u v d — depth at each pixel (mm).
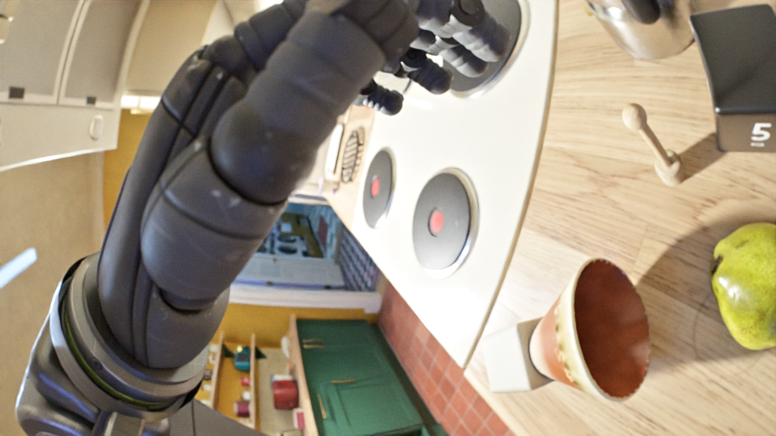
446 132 402
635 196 152
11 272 475
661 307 120
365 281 3220
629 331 136
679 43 92
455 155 376
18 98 116
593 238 185
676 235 118
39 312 709
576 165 205
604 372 131
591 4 125
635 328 133
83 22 202
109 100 394
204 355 78
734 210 75
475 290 309
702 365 77
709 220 94
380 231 596
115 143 476
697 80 92
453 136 384
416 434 1502
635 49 127
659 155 101
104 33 281
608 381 120
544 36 229
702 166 99
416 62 88
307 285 3821
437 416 1622
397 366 2146
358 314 2709
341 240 4421
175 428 85
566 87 212
